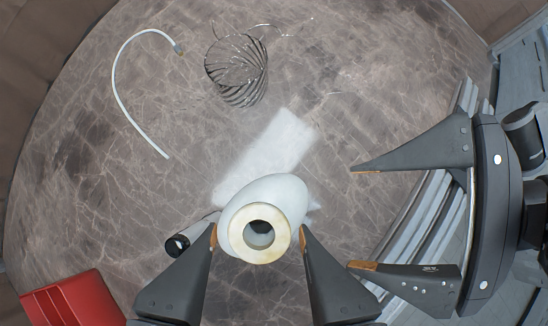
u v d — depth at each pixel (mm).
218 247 296
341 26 342
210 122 318
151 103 323
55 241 288
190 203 304
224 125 318
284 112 321
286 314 282
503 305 963
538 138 117
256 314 282
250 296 287
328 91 325
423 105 325
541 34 472
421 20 352
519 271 760
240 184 308
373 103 324
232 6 347
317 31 340
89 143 314
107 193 304
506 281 1011
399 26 346
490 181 81
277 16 344
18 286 256
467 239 96
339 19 344
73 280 213
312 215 302
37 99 308
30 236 285
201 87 326
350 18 345
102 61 336
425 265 121
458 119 101
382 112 322
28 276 268
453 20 359
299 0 350
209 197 305
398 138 317
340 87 326
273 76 328
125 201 303
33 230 288
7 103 223
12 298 216
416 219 261
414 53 338
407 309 1041
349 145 315
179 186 307
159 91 325
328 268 124
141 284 285
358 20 345
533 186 61
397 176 309
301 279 290
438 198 265
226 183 308
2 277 227
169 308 88
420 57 338
